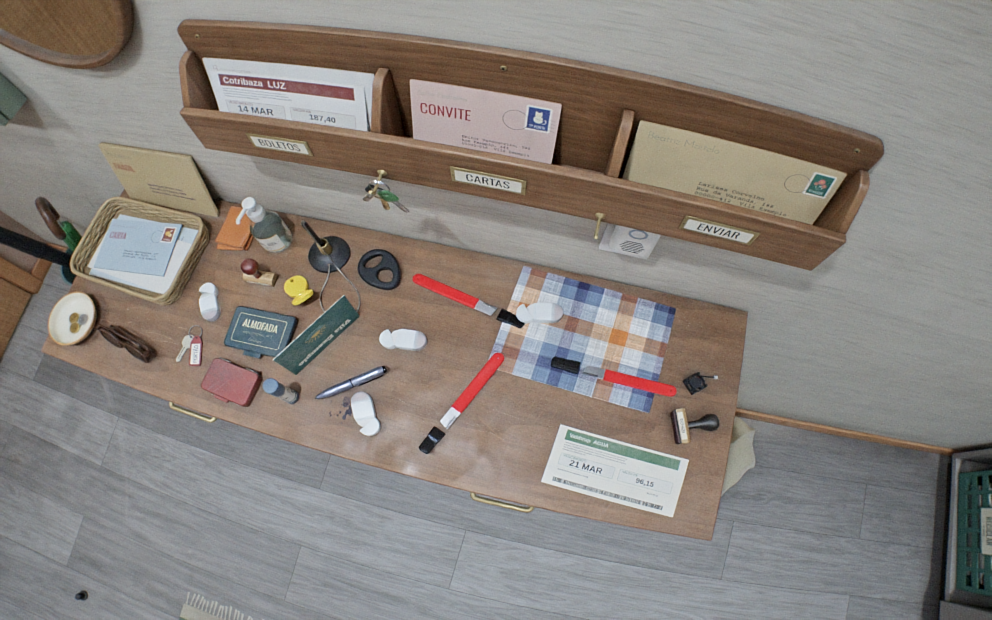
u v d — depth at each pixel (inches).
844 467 62.04
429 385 35.30
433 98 23.30
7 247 65.32
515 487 32.82
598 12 17.72
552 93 21.69
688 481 32.75
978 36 13.58
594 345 36.16
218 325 36.91
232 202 41.20
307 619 56.13
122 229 39.26
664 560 58.68
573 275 38.15
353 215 38.38
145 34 23.35
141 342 35.21
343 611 56.63
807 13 15.13
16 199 55.69
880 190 21.82
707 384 35.12
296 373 35.40
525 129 23.61
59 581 56.42
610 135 23.27
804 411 57.92
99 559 57.77
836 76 17.08
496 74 21.39
